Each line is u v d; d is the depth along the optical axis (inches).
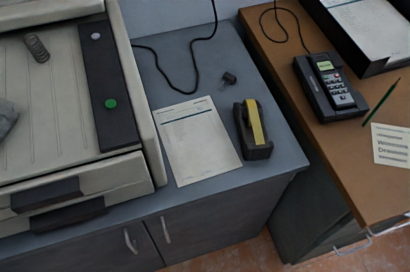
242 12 36.62
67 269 32.72
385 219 24.33
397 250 51.74
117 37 24.34
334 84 28.91
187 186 26.69
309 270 49.99
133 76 22.32
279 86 32.06
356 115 28.44
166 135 29.16
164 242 35.93
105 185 22.01
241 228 42.19
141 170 21.87
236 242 48.75
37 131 20.42
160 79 32.77
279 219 45.31
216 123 29.91
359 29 34.15
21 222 22.58
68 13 24.15
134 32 35.51
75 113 21.19
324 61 30.37
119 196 24.15
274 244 51.98
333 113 27.69
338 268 50.19
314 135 28.11
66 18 24.46
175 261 46.09
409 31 34.08
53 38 24.87
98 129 20.00
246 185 27.10
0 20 23.01
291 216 40.54
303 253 41.84
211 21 37.66
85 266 33.87
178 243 38.25
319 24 35.15
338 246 45.65
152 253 38.25
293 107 30.35
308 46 33.87
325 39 34.46
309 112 29.37
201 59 34.31
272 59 32.81
